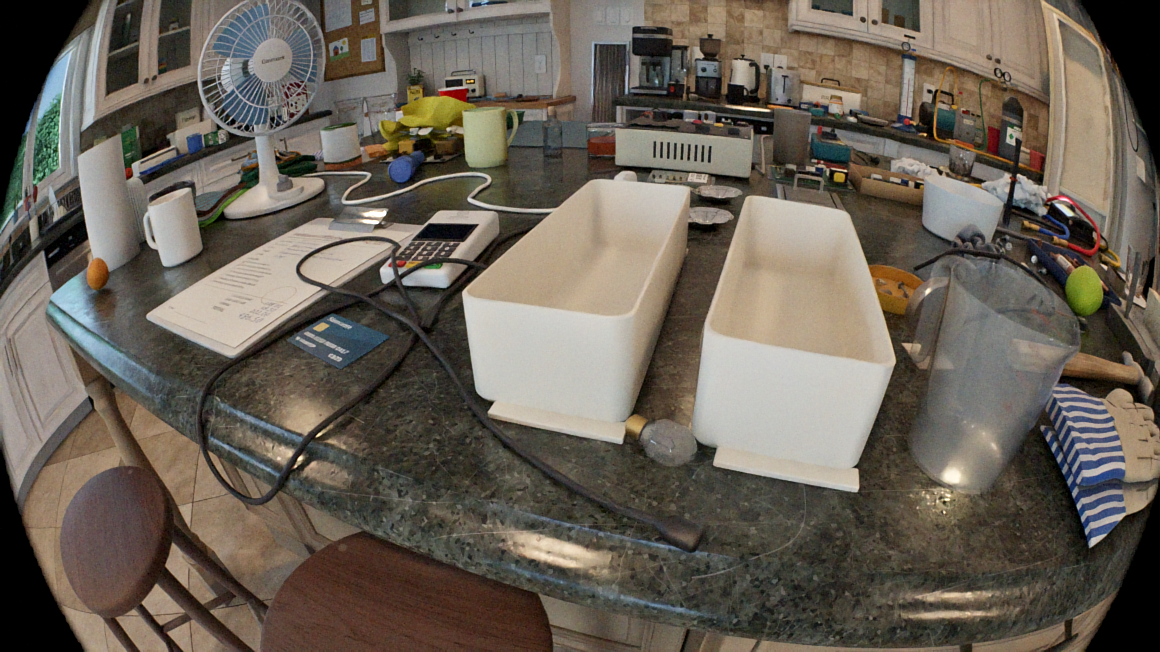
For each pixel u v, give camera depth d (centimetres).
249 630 93.5
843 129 195.7
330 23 304.1
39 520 86.4
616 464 28.4
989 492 23.6
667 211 52.3
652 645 81.1
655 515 25.1
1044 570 17.3
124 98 158.9
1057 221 80.7
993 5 152.2
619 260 52.5
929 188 63.2
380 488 27.7
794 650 27.2
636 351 29.6
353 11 295.3
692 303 45.0
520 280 38.0
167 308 45.1
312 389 34.2
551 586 23.9
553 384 30.6
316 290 47.3
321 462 29.1
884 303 43.6
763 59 244.1
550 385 30.7
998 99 201.7
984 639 17.5
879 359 25.8
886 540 22.2
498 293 34.7
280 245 59.8
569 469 28.1
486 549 25.0
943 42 178.3
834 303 44.1
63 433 136.5
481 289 32.1
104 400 67.3
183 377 34.8
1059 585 16.4
